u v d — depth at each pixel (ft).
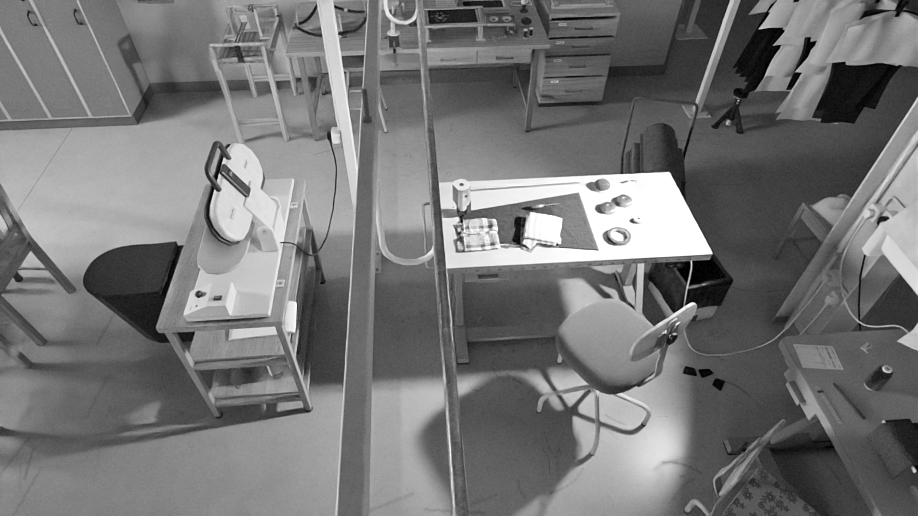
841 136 14.938
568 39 14.314
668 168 11.426
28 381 9.869
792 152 14.454
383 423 9.364
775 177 13.767
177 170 13.852
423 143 14.648
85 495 8.551
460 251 8.463
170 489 8.617
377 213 4.306
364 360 2.499
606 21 14.057
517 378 9.951
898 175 8.109
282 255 8.512
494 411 9.519
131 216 12.730
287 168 13.923
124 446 9.076
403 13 14.213
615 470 8.845
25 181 13.544
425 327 10.688
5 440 9.136
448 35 13.426
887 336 7.475
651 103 15.981
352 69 13.669
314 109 14.576
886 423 6.170
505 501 8.517
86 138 14.734
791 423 9.395
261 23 15.054
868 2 11.010
